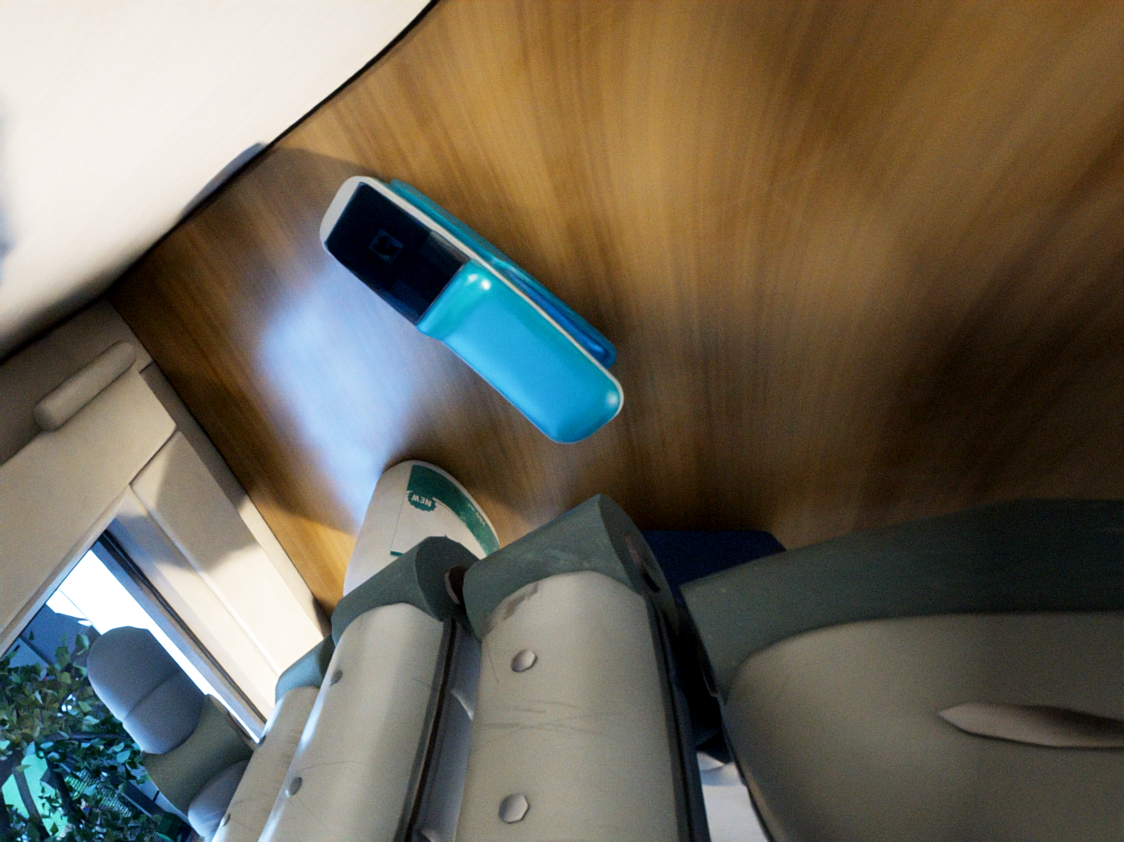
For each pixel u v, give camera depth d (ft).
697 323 0.545
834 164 0.430
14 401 0.841
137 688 0.274
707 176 0.457
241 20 0.260
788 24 0.400
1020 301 0.454
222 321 0.940
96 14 0.180
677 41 0.417
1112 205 0.421
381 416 0.930
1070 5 0.381
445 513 0.855
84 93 0.240
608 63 0.437
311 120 0.610
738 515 0.676
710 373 0.574
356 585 0.813
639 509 0.775
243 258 0.826
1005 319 0.462
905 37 0.394
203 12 0.228
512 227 0.590
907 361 0.492
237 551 1.091
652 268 0.532
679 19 0.411
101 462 0.864
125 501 0.926
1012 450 0.516
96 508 0.845
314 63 0.421
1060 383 0.480
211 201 0.774
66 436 0.820
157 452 0.974
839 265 0.464
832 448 0.560
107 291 1.045
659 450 0.688
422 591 0.170
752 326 0.518
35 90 0.208
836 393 0.525
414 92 0.525
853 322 0.485
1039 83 0.396
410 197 0.565
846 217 0.445
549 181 0.526
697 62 0.420
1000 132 0.408
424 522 0.825
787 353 0.520
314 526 1.223
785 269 0.478
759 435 0.589
